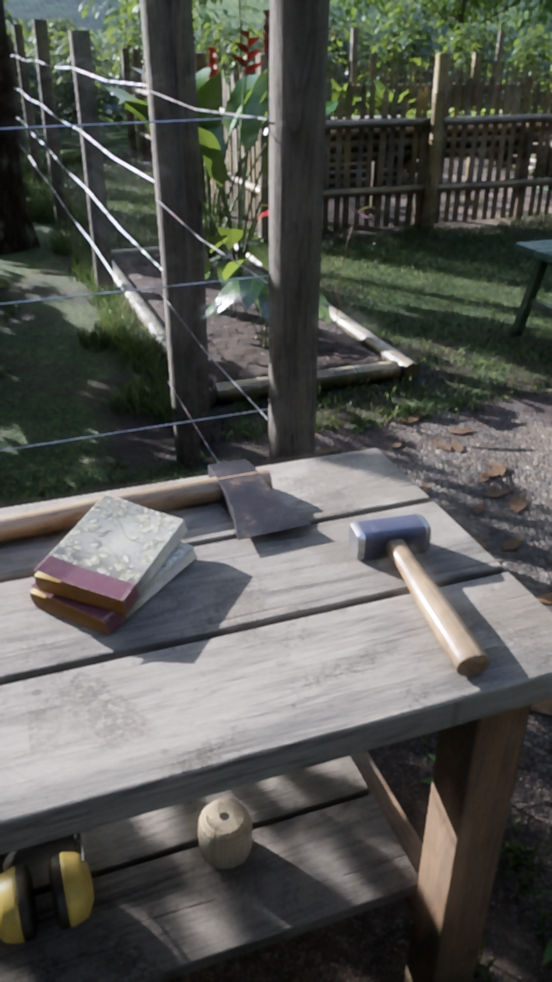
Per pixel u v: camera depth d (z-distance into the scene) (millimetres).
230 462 1146
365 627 875
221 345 3623
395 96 5676
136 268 4848
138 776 697
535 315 4245
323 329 3809
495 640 856
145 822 1185
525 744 1649
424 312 4262
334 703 774
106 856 1135
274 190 1420
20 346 3792
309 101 1334
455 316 4227
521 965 1258
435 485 2612
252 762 722
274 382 1592
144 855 1138
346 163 5781
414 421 3036
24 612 897
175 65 2141
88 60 3942
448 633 826
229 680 802
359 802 1217
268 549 1009
